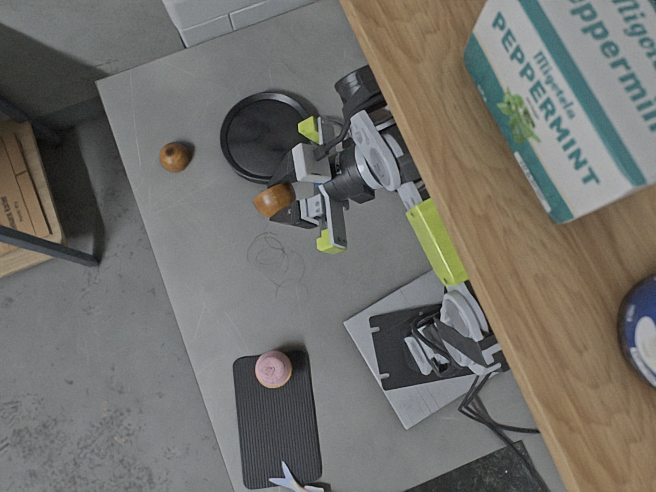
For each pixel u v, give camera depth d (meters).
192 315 0.798
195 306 0.801
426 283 0.788
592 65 0.226
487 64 0.284
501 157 0.299
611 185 0.227
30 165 1.574
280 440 0.755
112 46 1.526
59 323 1.689
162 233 0.826
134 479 1.587
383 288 0.804
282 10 0.964
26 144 1.589
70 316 1.694
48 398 1.640
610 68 0.226
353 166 0.469
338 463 0.751
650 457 0.265
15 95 1.565
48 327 1.687
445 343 0.460
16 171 1.556
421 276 0.790
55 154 1.813
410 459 0.752
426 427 0.761
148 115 0.869
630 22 0.231
